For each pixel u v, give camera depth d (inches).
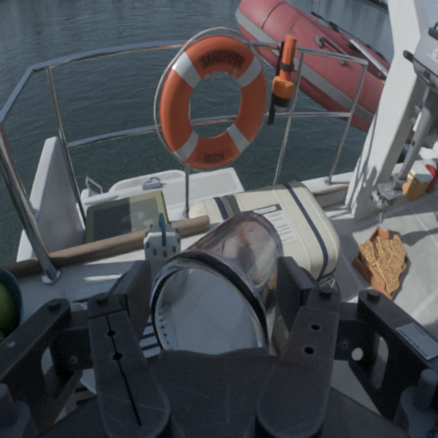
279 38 64.77
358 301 3.29
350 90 67.63
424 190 86.84
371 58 99.82
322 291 3.39
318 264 44.52
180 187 63.30
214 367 2.31
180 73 35.17
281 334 11.57
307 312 2.65
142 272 4.47
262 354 2.53
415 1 42.00
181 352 2.56
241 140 46.39
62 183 38.88
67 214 40.15
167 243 11.68
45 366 9.47
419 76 36.72
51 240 30.69
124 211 41.59
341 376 45.53
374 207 73.22
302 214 49.25
